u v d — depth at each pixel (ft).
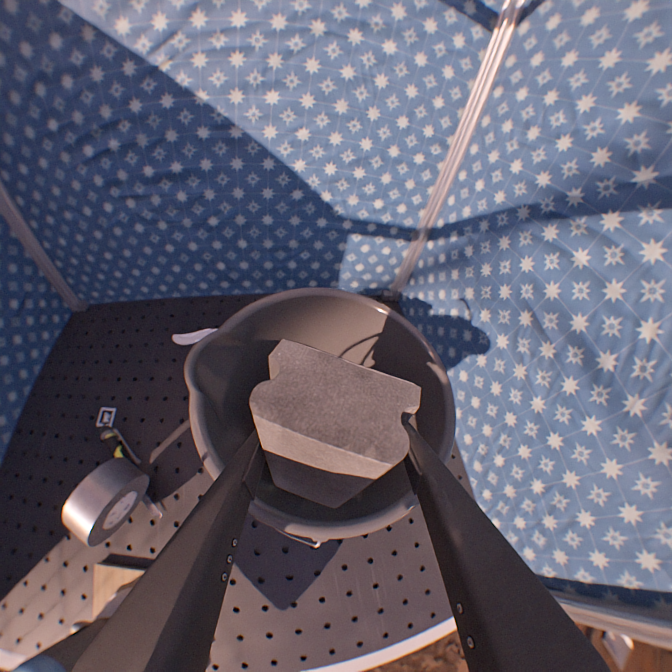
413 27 0.627
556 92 0.518
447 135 1.206
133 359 1.519
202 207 1.402
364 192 1.560
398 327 1.181
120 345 1.561
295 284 2.215
